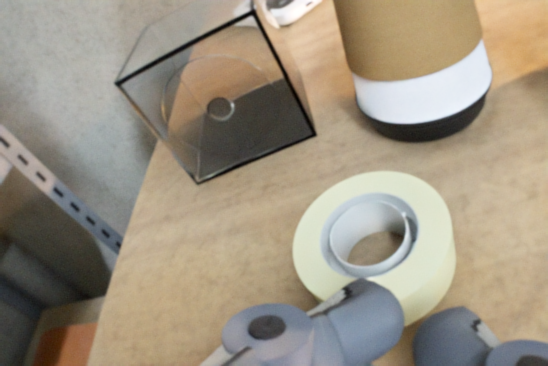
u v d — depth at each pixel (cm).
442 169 15.4
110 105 59.8
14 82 55.9
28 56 52.8
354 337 6.5
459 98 14.7
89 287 102.9
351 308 6.8
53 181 55.3
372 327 6.7
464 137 16.0
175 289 17.3
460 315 7.6
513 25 19.7
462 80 14.4
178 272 17.9
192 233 19.4
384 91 15.5
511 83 16.8
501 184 13.6
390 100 15.6
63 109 60.1
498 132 15.3
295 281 14.9
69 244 87.8
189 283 17.2
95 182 72.5
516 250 11.7
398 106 15.5
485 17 21.3
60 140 64.8
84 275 98.1
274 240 16.8
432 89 14.5
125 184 72.9
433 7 12.6
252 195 19.4
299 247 13.5
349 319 6.7
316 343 6.3
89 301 83.7
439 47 13.4
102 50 52.9
